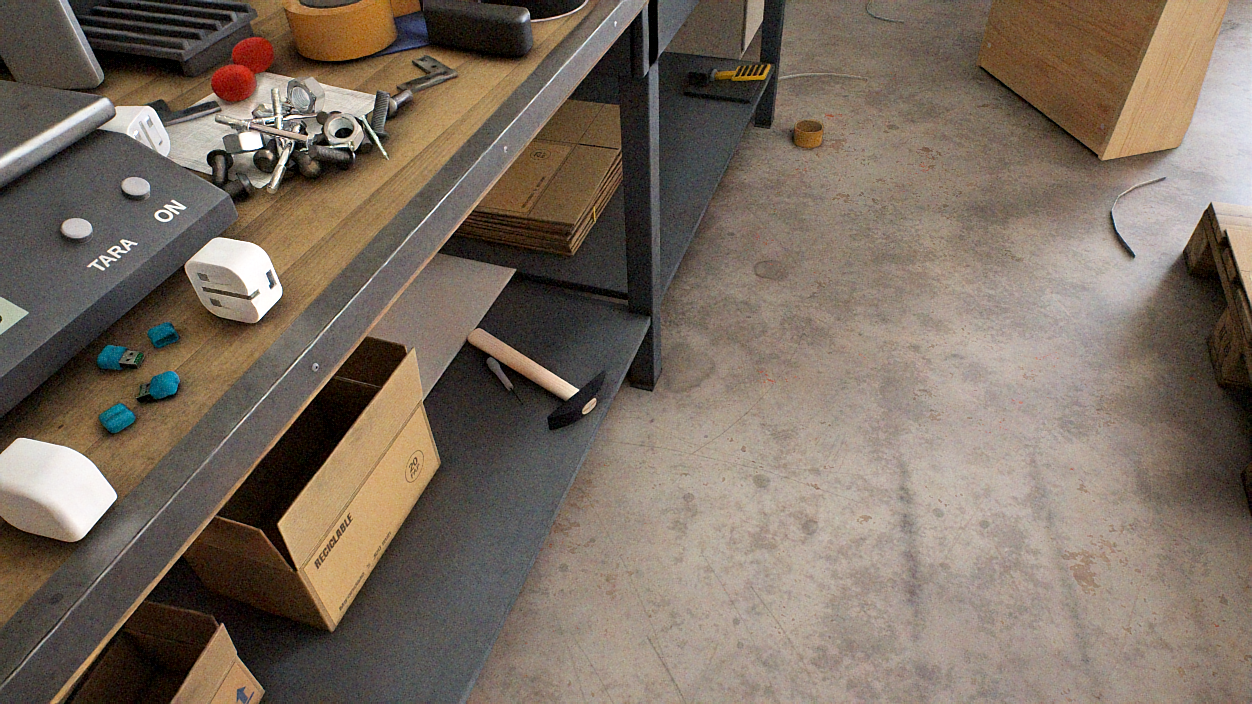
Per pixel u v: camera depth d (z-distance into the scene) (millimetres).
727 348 1775
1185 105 2208
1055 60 2364
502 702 1232
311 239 635
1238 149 2289
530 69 842
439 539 1210
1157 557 1371
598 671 1262
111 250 557
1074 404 1624
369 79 838
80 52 815
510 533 1213
